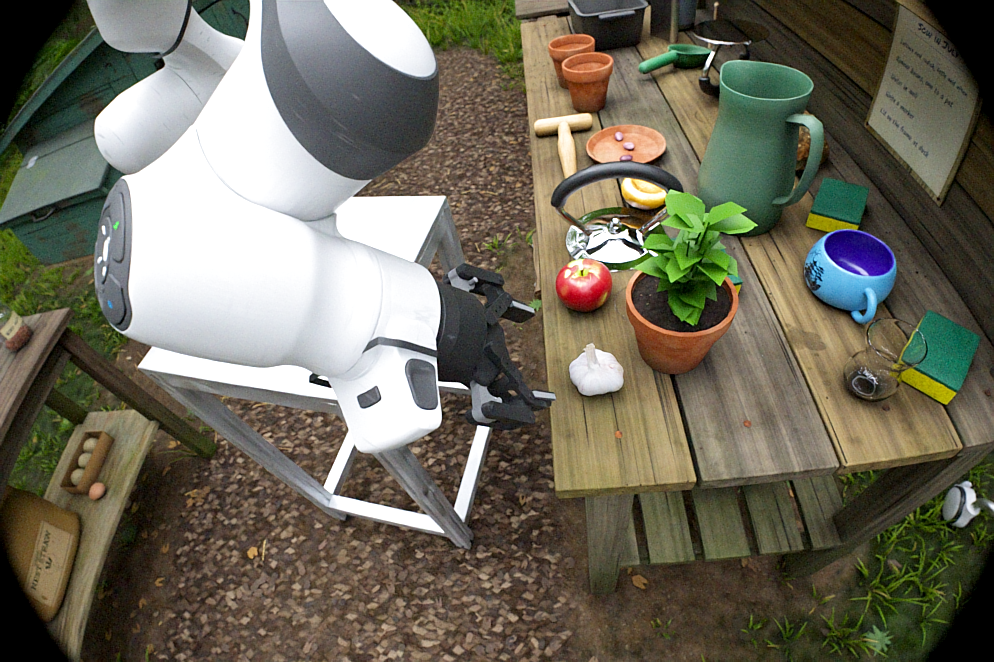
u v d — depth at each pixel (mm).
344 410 300
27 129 1447
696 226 396
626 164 611
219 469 1583
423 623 1180
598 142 877
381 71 200
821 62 780
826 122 803
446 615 1185
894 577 1030
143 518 1502
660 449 496
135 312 190
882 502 707
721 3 1170
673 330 479
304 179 236
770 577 1103
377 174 252
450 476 1430
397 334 271
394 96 209
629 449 502
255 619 1243
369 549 1329
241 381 701
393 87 207
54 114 1421
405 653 1139
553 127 921
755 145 568
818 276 552
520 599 1181
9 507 993
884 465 451
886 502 696
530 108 1034
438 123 2923
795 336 552
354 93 199
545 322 634
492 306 398
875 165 685
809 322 562
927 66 514
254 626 1231
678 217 399
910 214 620
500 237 2110
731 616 1067
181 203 196
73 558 1118
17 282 2799
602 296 601
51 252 1517
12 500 1009
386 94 206
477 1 4004
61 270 2665
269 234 222
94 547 1152
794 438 476
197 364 742
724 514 923
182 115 543
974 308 514
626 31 1142
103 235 201
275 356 239
